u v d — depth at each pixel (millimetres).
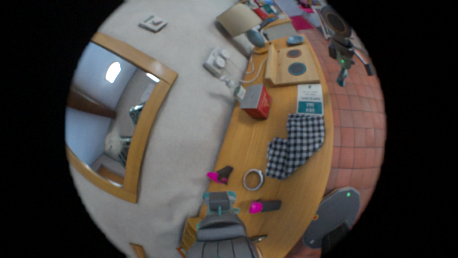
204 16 406
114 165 204
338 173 503
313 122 266
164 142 357
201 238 81
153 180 317
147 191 292
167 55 330
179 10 290
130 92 248
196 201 441
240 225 98
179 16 307
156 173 329
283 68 403
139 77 263
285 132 331
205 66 449
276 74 434
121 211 175
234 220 108
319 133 237
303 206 188
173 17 287
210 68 455
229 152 466
